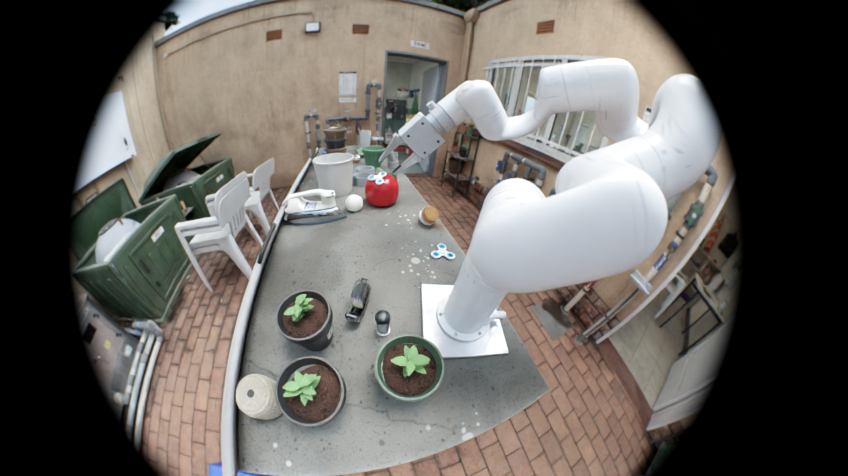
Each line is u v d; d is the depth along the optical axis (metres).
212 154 1.935
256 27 1.079
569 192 0.112
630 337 1.032
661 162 0.079
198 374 0.657
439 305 0.418
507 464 0.542
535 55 1.101
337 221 0.674
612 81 0.115
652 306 1.286
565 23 0.648
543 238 0.128
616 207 0.086
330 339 0.335
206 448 0.355
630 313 0.799
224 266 1.382
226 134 1.870
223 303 1.104
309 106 2.123
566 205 0.112
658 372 0.660
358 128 2.409
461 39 1.902
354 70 1.973
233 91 1.538
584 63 0.135
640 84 0.422
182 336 0.787
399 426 0.239
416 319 0.408
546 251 0.130
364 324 0.387
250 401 0.177
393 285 0.477
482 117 0.318
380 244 0.595
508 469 0.518
